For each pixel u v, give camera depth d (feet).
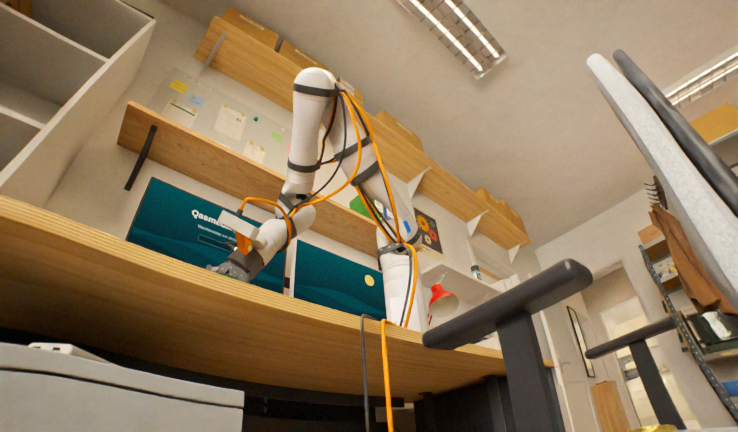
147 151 3.697
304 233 5.129
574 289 1.014
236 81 5.757
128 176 3.514
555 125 8.530
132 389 1.065
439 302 4.683
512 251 11.101
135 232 2.846
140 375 1.080
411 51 6.828
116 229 3.154
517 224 10.505
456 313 6.995
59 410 0.846
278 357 2.226
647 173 10.173
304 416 3.322
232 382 2.809
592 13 5.862
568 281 0.961
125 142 3.547
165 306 1.489
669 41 6.260
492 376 3.367
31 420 0.793
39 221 0.951
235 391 1.313
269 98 6.134
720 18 5.854
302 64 5.897
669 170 0.958
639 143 1.125
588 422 8.768
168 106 4.341
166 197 3.254
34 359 0.861
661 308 9.146
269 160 5.310
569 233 12.984
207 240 3.381
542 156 9.511
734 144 4.839
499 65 7.091
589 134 8.765
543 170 10.012
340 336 1.890
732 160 5.188
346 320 1.779
